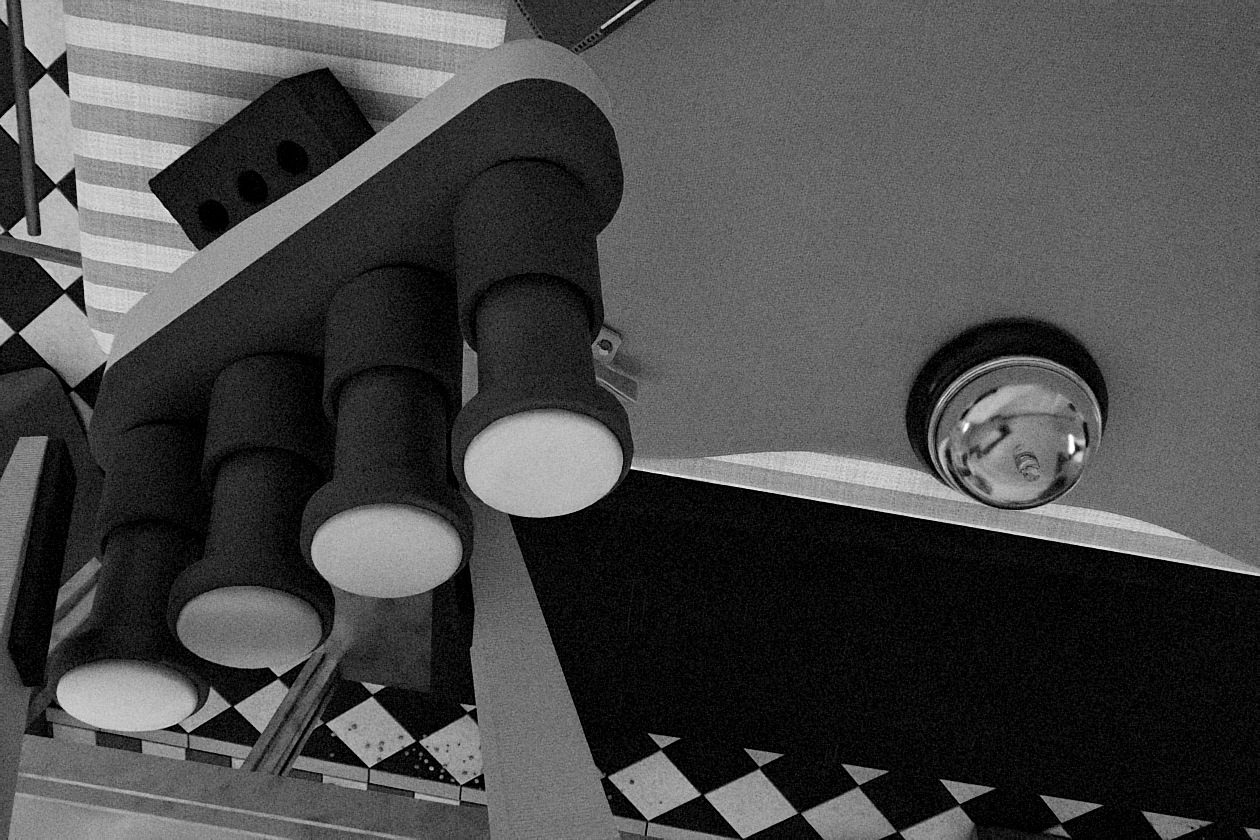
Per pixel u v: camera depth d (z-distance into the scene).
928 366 0.494
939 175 0.468
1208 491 0.508
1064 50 0.443
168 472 0.158
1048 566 1.242
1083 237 0.471
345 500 0.121
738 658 1.327
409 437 0.131
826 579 1.269
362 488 0.121
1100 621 1.247
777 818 1.735
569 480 0.120
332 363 0.140
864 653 1.302
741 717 1.360
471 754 1.761
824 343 0.503
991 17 0.442
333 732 1.776
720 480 0.540
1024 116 0.455
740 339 0.508
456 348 0.145
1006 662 1.283
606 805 0.117
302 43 0.480
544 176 0.139
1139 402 0.496
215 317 0.160
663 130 0.475
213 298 0.164
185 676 0.142
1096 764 1.323
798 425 0.518
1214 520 0.513
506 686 0.127
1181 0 0.431
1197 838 1.652
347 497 0.121
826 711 1.341
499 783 0.120
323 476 0.152
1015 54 0.446
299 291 0.150
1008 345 0.478
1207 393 0.491
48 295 1.533
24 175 0.539
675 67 0.464
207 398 0.161
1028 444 0.458
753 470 0.533
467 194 0.141
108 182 0.516
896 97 0.458
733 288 0.499
